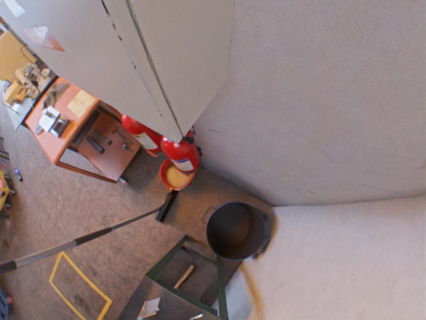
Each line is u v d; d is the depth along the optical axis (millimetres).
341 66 158
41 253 244
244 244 1095
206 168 1384
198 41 154
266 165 620
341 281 303
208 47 180
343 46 134
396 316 105
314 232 581
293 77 227
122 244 1212
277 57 211
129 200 1335
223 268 1162
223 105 420
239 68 275
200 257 934
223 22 169
